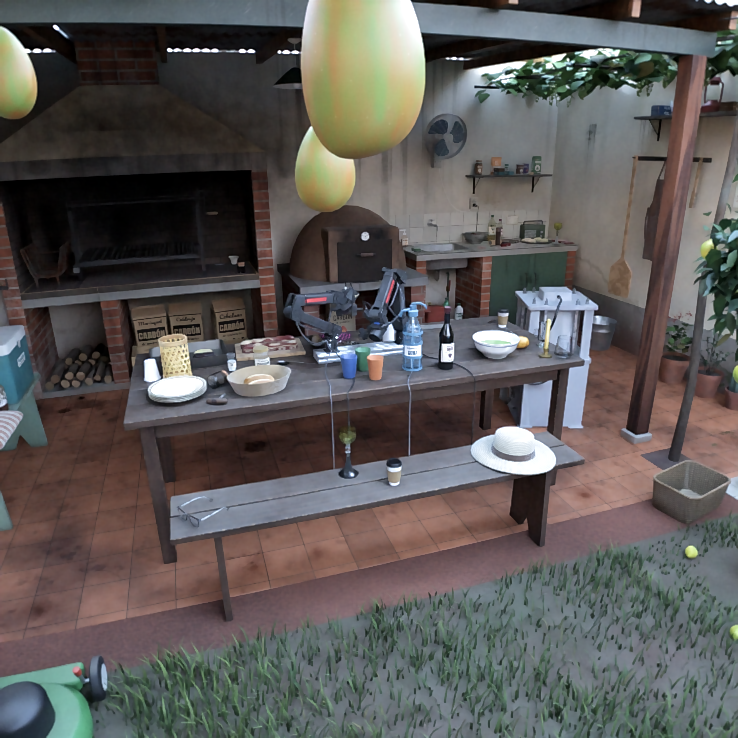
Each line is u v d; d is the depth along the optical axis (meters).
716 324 2.046
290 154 5.131
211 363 2.858
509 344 2.822
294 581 2.486
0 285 3.905
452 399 4.308
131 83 4.119
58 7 1.986
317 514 2.212
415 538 2.757
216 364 2.871
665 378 4.535
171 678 2.005
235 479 3.285
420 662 2.014
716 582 2.403
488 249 5.434
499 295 5.635
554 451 2.626
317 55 0.304
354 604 2.357
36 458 3.529
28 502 3.067
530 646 2.122
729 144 3.969
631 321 5.168
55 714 1.692
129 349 4.831
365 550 2.679
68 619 2.269
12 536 2.782
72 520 2.913
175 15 2.111
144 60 4.094
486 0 2.516
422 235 5.770
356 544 2.722
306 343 3.188
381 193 5.508
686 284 4.517
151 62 4.113
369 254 4.500
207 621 2.272
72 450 3.626
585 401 4.233
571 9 2.937
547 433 2.795
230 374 2.564
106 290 4.294
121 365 4.531
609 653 2.076
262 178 4.374
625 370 4.818
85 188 4.591
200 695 1.899
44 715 1.617
